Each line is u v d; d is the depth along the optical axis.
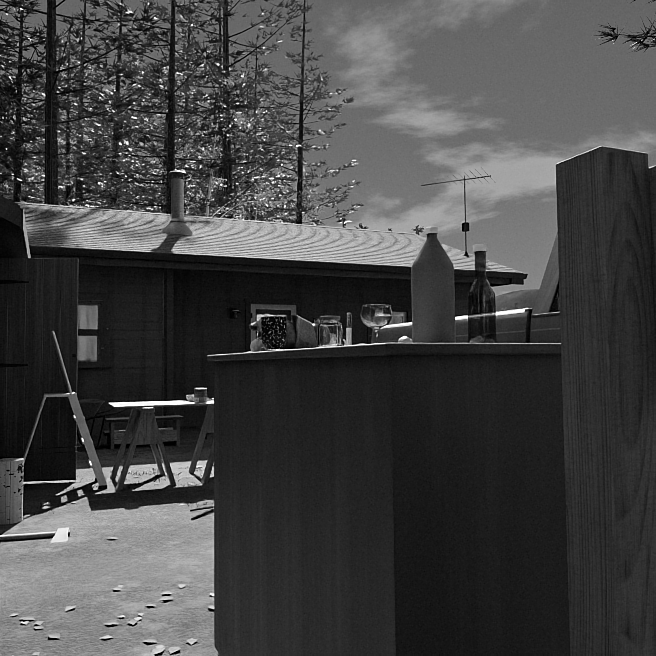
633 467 0.881
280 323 1.820
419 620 1.068
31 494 5.168
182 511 4.512
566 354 0.944
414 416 1.085
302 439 1.440
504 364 1.162
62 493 5.195
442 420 1.105
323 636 1.319
